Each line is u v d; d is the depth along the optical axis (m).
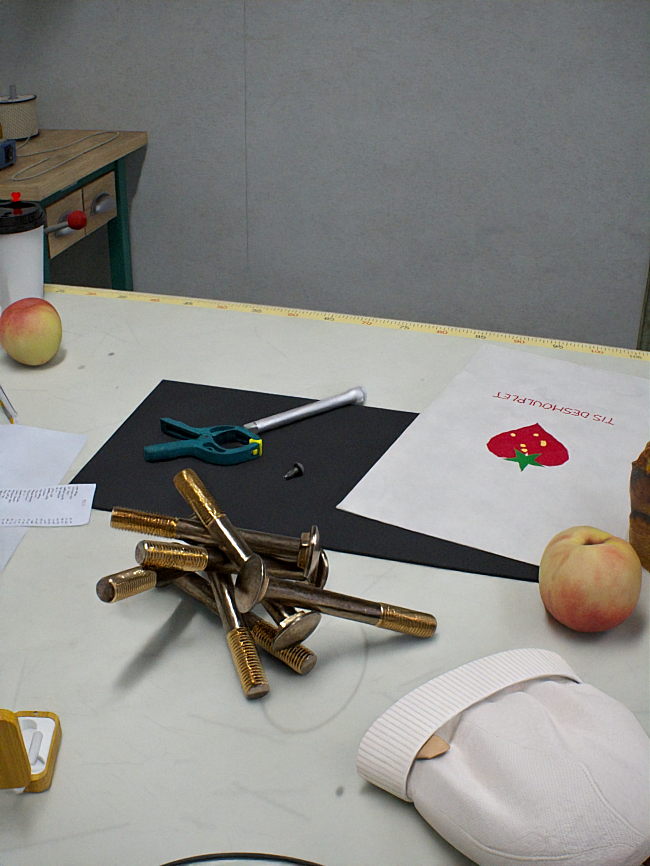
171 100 2.119
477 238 2.090
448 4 1.865
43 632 0.723
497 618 0.746
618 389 1.098
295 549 0.733
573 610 0.699
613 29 1.800
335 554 0.820
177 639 0.722
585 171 1.955
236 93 2.073
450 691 0.605
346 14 1.929
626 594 0.692
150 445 0.970
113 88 2.139
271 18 1.972
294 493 0.896
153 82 2.108
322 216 2.161
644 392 1.092
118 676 0.684
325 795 0.591
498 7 1.842
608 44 1.817
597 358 1.176
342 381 1.110
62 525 0.849
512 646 0.717
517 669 0.621
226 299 2.324
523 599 0.767
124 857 0.542
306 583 0.759
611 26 1.798
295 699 0.668
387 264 2.174
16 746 0.541
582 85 1.872
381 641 0.723
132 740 0.629
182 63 2.070
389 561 0.812
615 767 0.522
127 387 1.092
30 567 0.795
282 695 0.671
